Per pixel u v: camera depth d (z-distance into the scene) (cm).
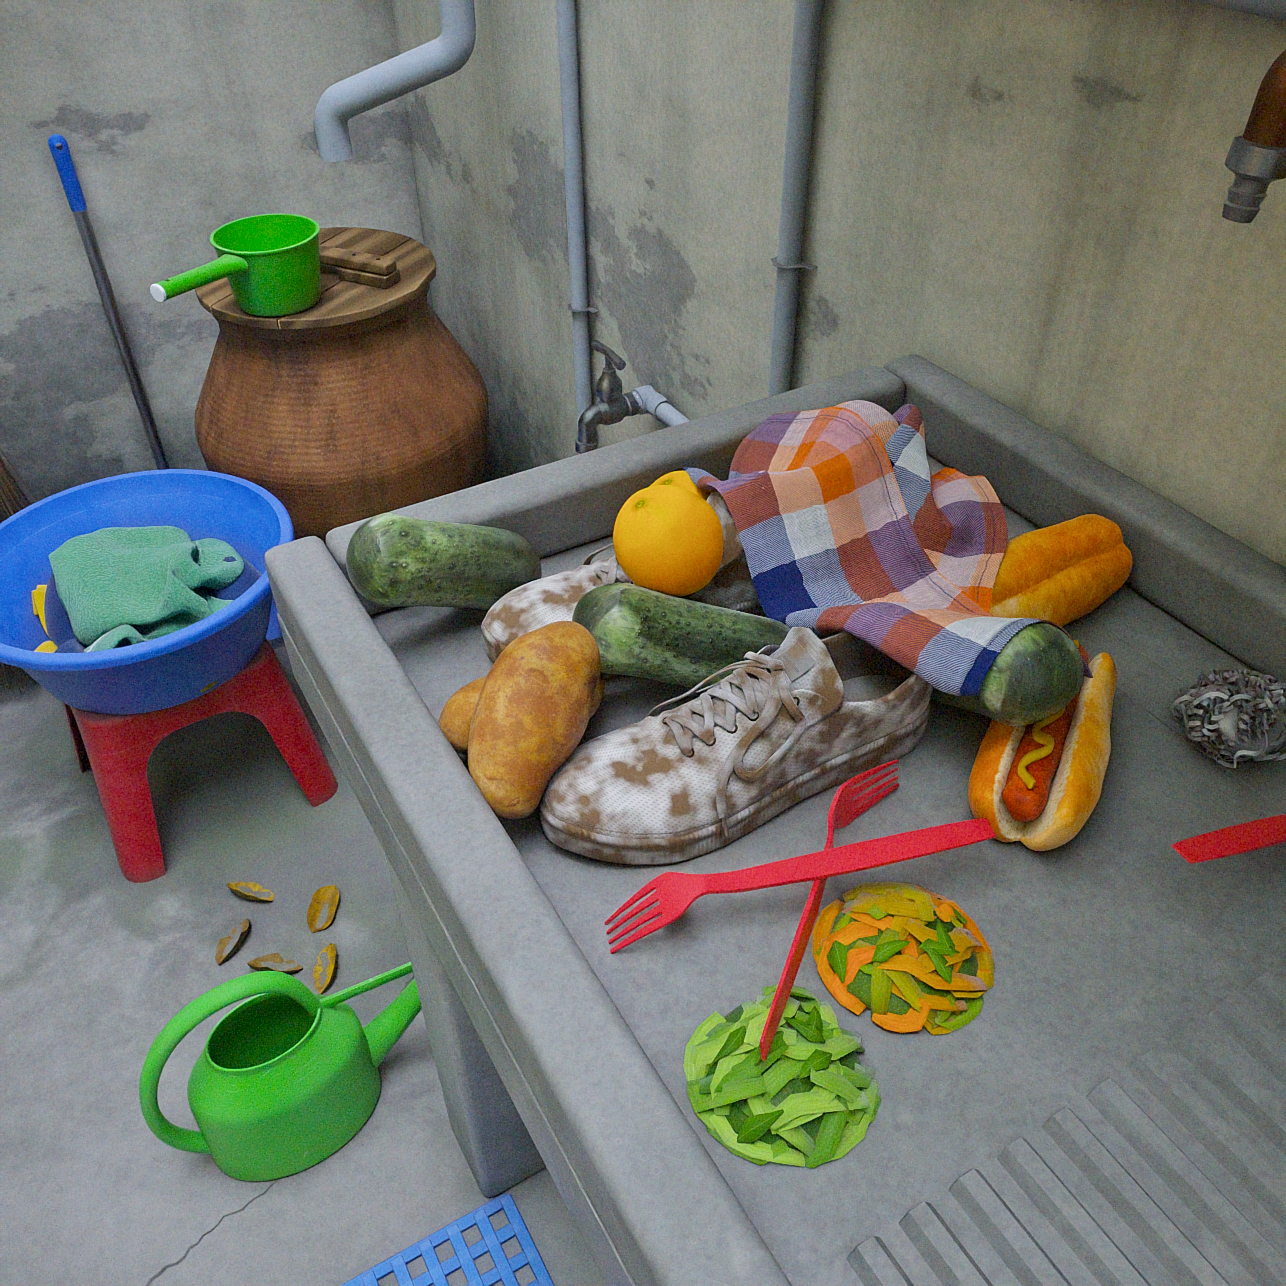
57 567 144.7
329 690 65.5
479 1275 113.4
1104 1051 51.7
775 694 59.4
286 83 169.8
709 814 59.3
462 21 136.7
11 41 150.2
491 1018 53.4
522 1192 120.2
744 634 66.0
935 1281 44.3
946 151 84.2
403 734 59.9
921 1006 52.4
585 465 80.5
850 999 53.6
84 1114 127.4
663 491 64.7
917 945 54.4
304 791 159.9
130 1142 124.8
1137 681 70.8
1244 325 68.1
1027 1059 51.4
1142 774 64.8
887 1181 47.3
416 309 161.6
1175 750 66.2
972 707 61.9
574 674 58.2
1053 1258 44.9
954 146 83.4
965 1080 50.7
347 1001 138.0
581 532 81.3
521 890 52.1
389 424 159.8
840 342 102.9
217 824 159.8
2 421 176.3
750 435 82.2
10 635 142.4
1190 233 69.2
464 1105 106.6
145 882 152.2
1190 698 63.9
